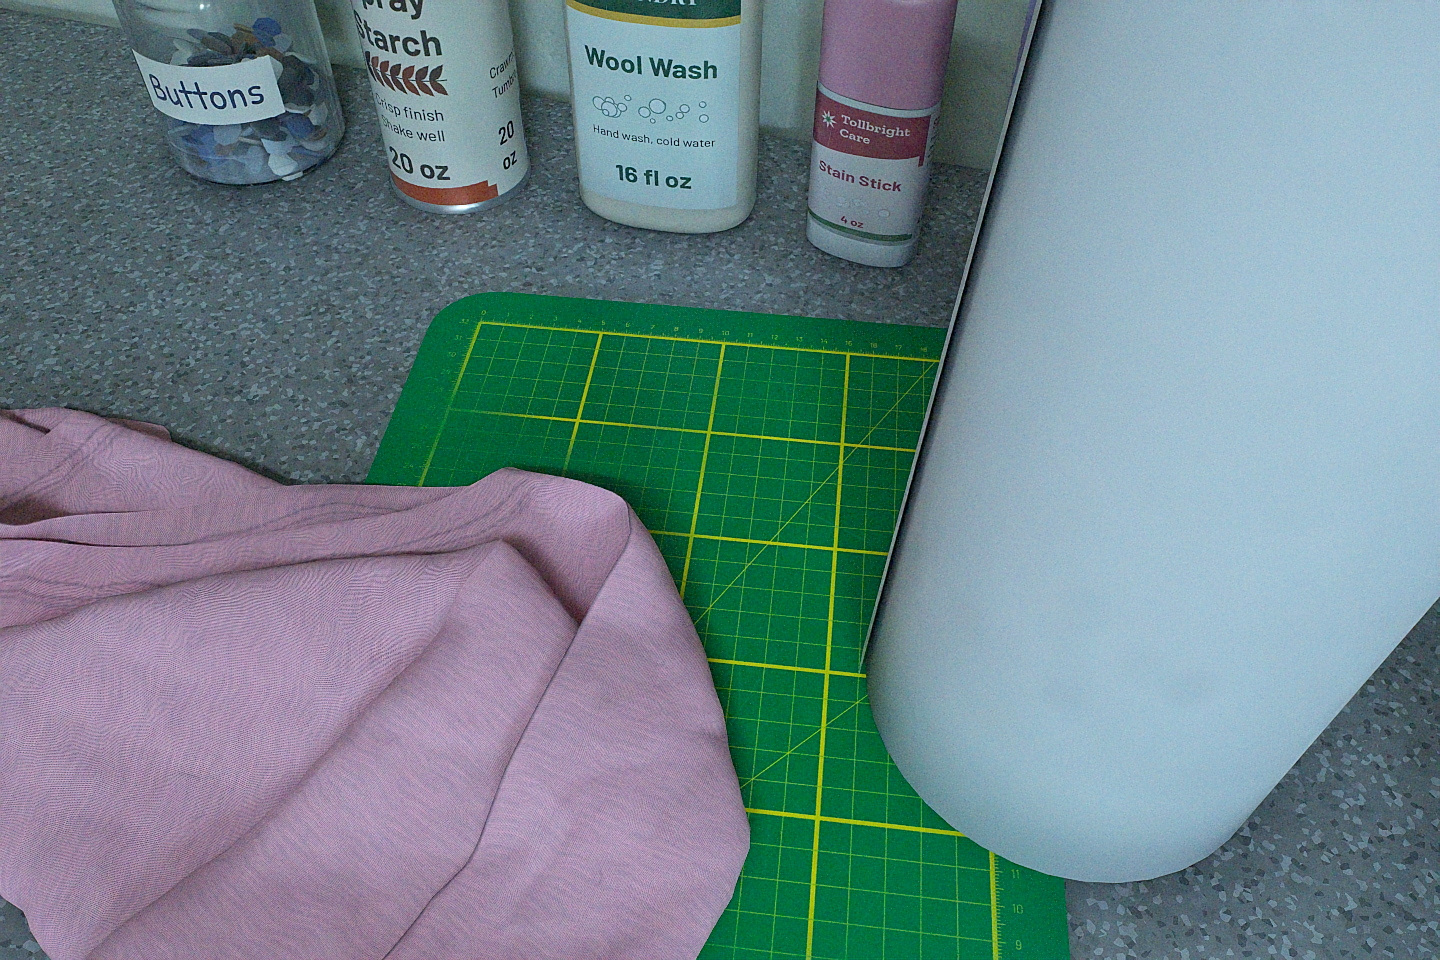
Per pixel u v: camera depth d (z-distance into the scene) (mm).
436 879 333
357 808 341
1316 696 272
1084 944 333
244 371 479
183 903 320
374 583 377
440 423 457
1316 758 371
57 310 502
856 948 329
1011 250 238
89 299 506
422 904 329
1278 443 210
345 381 476
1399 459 208
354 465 447
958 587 293
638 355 483
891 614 342
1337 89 168
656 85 483
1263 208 184
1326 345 193
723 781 340
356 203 552
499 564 373
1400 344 190
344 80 620
